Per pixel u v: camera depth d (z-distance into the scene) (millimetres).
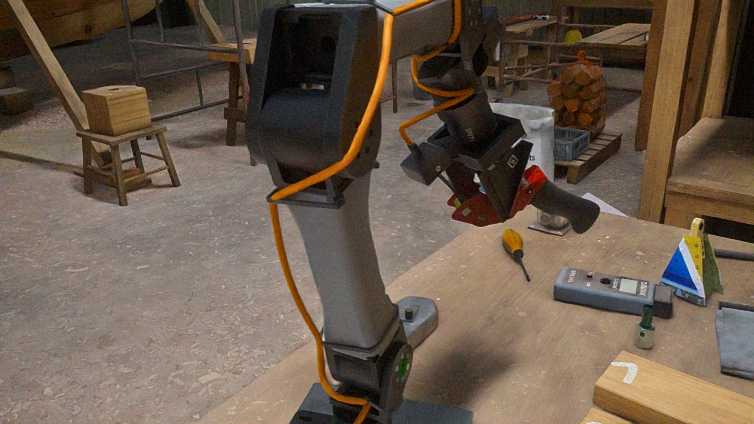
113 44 10305
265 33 467
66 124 5550
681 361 813
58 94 4115
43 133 5304
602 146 4117
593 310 930
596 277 959
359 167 466
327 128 440
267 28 466
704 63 3812
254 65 470
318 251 528
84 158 3847
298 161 464
